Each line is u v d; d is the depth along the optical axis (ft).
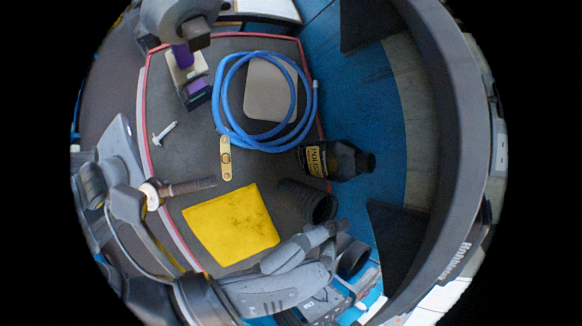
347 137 1.111
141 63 1.669
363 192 1.080
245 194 0.911
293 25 1.016
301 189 0.806
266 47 0.955
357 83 0.856
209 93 0.698
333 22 0.752
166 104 0.632
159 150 0.634
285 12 0.890
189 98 0.568
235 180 0.918
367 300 3.215
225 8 0.598
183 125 0.717
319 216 0.799
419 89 0.471
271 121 1.029
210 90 0.655
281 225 1.114
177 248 2.642
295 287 0.197
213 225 0.818
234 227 0.897
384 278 0.346
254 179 0.986
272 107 1.020
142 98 0.502
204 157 0.805
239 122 0.912
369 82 0.766
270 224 1.015
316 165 0.912
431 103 0.430
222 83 0.823
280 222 1.108
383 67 0.625
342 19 0.429
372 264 5.366
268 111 1.007
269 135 0.984
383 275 0.365
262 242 0.993
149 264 1.848
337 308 2.282
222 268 0.845
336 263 5.321
